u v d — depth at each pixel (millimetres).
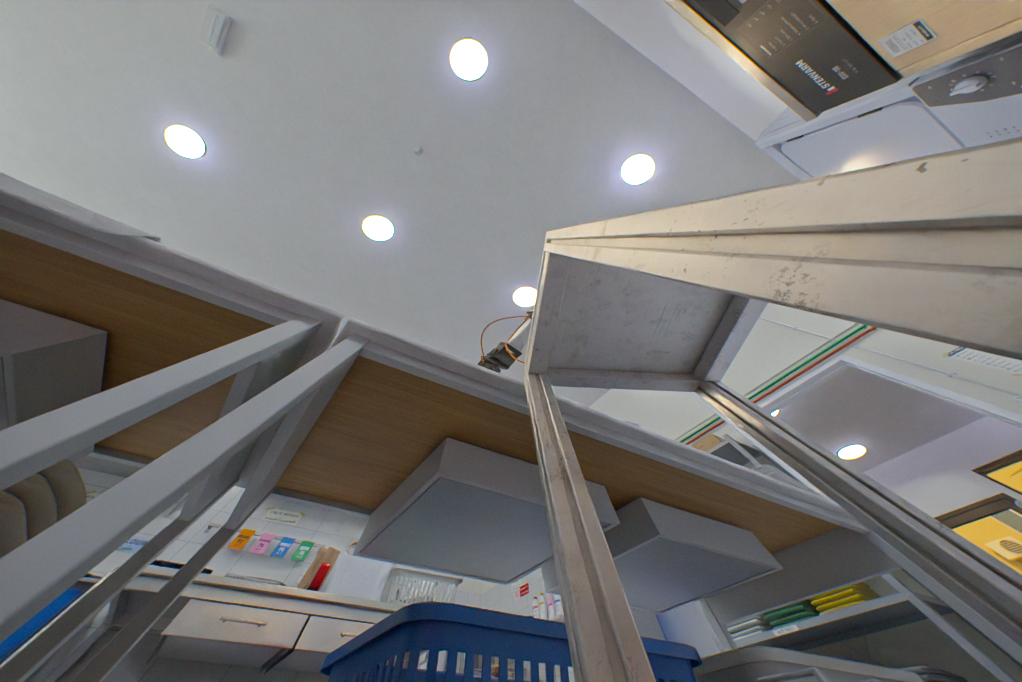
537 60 2453
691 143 2769
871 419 3643
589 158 2819
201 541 1655
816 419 3628
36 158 2751
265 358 443
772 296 78
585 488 302
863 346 2166
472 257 3289
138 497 210
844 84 731
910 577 1446
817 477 366
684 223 119
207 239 3147
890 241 61
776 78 799
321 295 3493
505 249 3249
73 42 2356
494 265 3339
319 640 1174
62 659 1168
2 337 436
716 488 833
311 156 2776
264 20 2309
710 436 2340
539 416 423
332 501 830
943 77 724
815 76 745
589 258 239
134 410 264
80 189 2887
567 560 232
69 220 424
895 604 1304
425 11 2297
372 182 2895
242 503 619
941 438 3819
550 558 770
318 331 552
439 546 731
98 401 254
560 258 448
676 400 3235
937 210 50
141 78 2473
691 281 111
